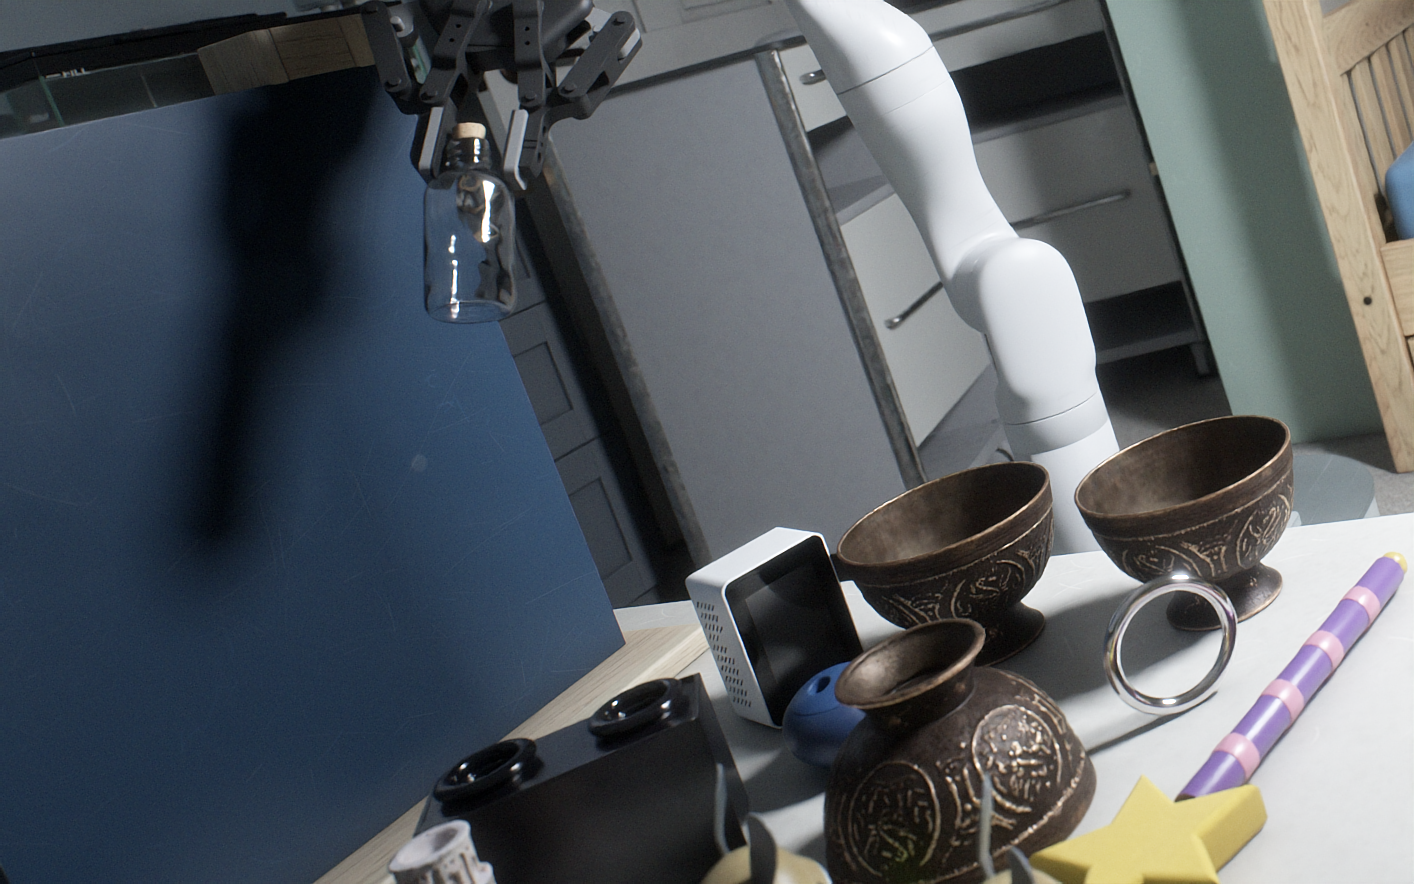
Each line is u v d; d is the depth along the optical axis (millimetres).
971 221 1301
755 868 488
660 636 917
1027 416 1270
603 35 767
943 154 1247
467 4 752
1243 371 2397
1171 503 823
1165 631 771
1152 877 536
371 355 802
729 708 824
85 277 681
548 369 2241
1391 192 2115
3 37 2042
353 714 754
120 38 1829
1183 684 711
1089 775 640
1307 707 660
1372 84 2331
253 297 750
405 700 781
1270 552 832
